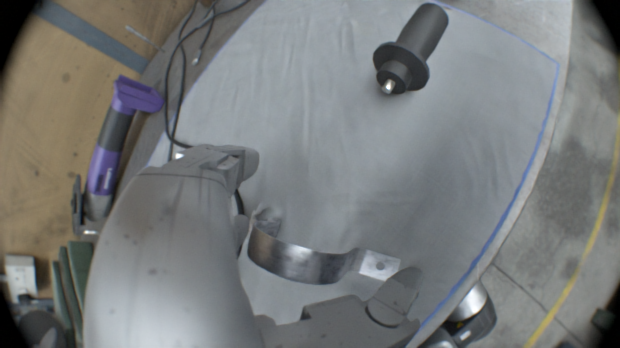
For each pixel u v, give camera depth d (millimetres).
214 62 270
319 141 185
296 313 164
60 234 366
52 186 310
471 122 142
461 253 130
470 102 144
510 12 135
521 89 127
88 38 239
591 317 415
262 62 232
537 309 608
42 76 190
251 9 274
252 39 250
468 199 135
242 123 221
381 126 168
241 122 222
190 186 55
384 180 160
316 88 197
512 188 123
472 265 125
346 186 170
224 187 67
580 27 598
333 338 51
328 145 181
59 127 278
